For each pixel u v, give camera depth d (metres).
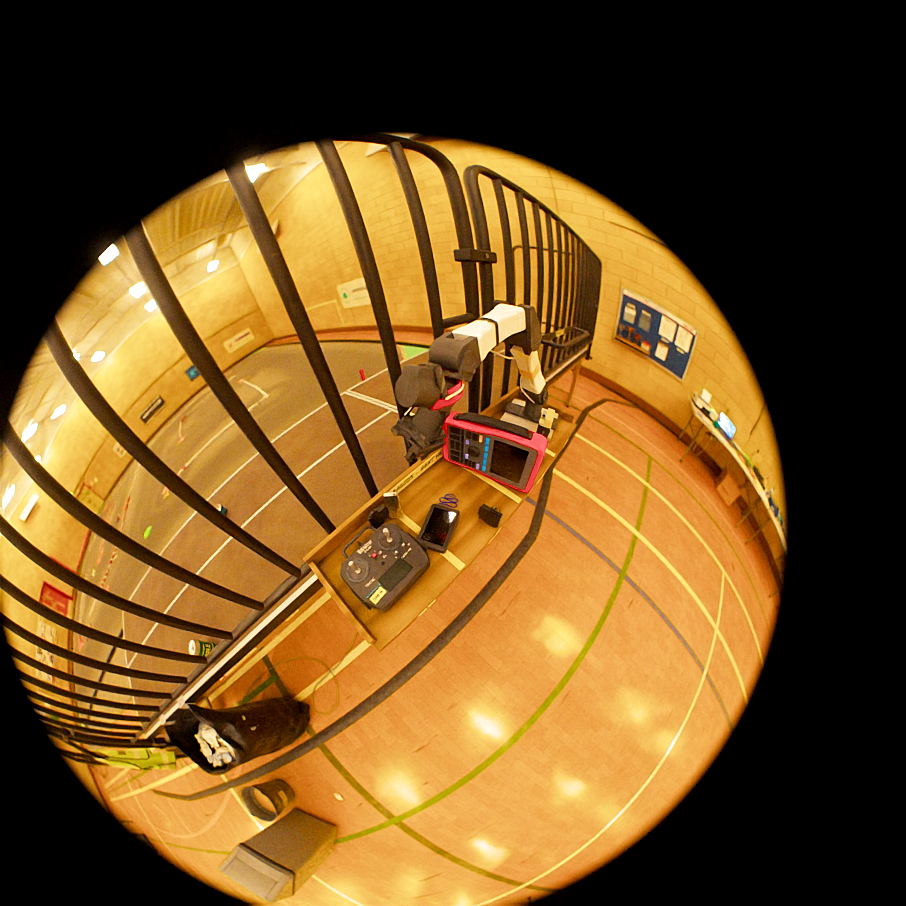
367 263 0.210
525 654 1.092
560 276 0.430
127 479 5.965
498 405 0.692
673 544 1.014
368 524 0.597
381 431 1.040
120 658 1.588
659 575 0.978
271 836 0.389
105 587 2.568
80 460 4.623
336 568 0.553
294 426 1.274
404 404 0.338
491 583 1.347
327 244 2.883
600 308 1.274
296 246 3.212
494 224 1.091
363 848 0.527
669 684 0.564
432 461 0.635
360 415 1.157
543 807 0.497
